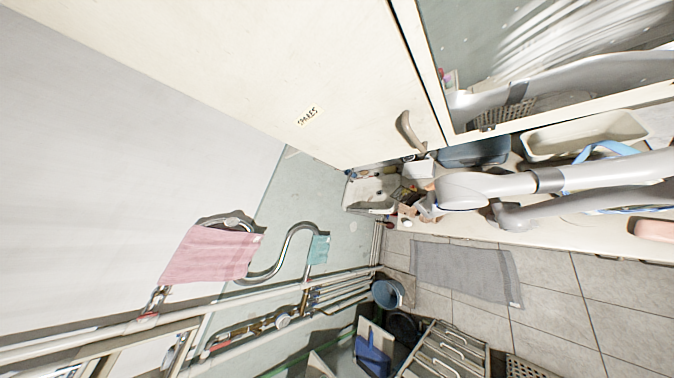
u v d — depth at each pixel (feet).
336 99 0.689
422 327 3.771
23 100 1.326
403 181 2.792
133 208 1.693
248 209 2.523
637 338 2.251
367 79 0.577
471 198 0.685
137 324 1.480
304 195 3.344
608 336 2.387
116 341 1.357
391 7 0.404
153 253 1.766
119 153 1.659
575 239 1.370
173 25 0.480
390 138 0.932
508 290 3.194
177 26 0.481
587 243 1.323
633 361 2.209
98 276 1.506
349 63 0.528
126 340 1.378
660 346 2.138
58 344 1.210
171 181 1.920
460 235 1.926
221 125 2.355
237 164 2.465
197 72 0.639
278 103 0.758
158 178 1.844
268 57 0.542
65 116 1.457
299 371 2.905
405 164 2.614
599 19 0.351
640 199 0.630
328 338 3.469
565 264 2.890
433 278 4.103
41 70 1.394
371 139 0.968
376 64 0.520
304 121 0.871
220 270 1.943
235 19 0.445
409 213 2.080
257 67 0.584
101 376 1.452
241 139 2.540
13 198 1.263
